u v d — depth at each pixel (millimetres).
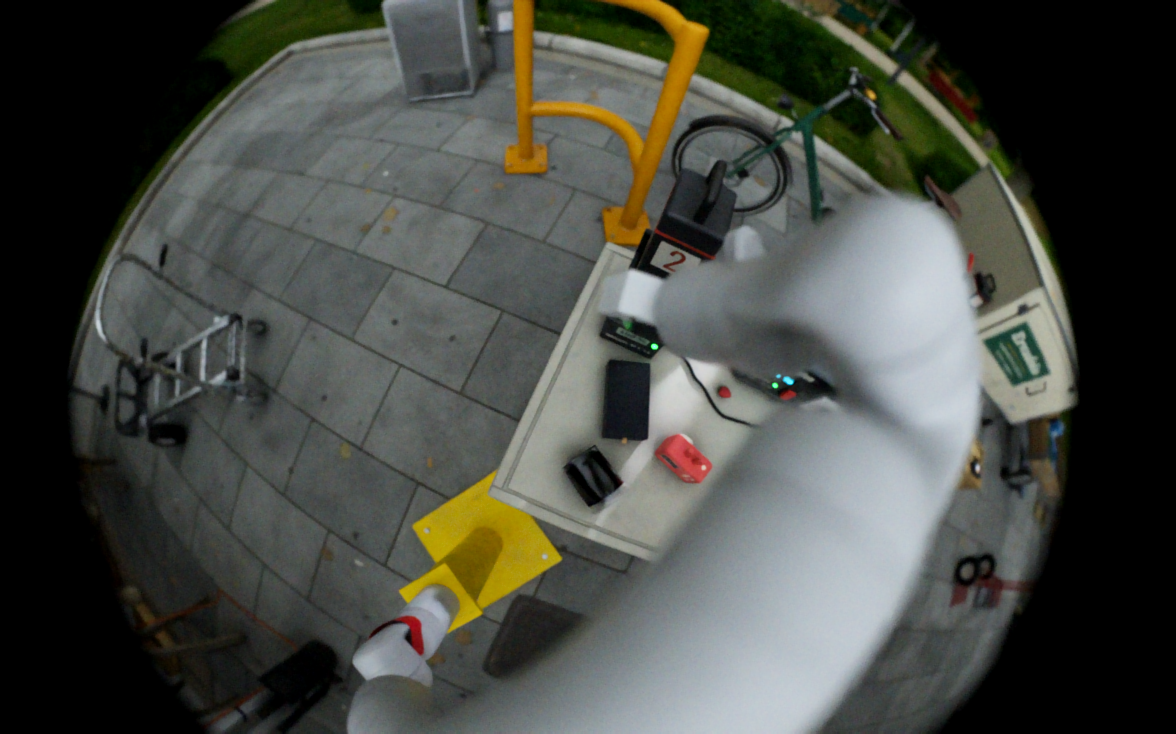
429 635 453
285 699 642
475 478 1328
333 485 1259
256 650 986
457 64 1563
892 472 54
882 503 52
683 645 55
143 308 1298
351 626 1120
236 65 2042
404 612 483
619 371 661
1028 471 1273
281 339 1373
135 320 1268
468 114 1787
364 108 1784
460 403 1387
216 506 1143
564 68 1994
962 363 67
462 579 685
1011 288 618
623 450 668
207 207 1524
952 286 59
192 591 982
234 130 1744
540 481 643
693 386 709
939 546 1400
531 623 1210
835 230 85
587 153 1753
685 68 731
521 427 663
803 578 52
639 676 55
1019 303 585
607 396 652
